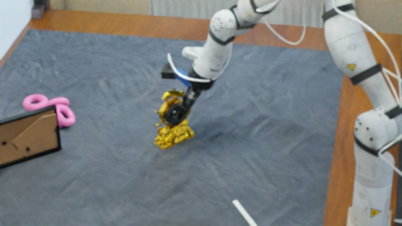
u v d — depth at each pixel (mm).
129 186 2562
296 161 2644
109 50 3185
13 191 2549
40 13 3383
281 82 2995
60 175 2607
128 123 2816
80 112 2870
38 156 2676
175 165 2638
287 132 2763
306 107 2873
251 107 2877
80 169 2629
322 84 2982
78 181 2583
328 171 2602
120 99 2927
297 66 3076
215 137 2748
